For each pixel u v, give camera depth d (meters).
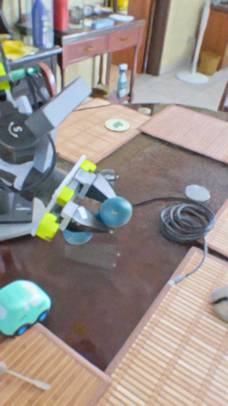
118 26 2.316
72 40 2.035
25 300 0.582
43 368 0.564
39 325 0.623
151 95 3.487
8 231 0.771
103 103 1.394
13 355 0.575
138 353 0.600
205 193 0.950
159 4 3.497
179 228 0.855
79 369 0.568
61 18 1.952
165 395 0.549
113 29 2.289
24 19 2.139
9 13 2.069
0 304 0.576
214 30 4.050
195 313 0.674
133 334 0.627
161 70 3.944
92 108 1.346
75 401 0.527
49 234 0.464
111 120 1.269
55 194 0.485
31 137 0.440
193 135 1.252
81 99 0.451
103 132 1.205
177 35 3.901
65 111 0.413
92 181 0.533
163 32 3.616
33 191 0.491
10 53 1.700
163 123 1.303
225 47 4.071
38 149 0.473
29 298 0.588
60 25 1.974
